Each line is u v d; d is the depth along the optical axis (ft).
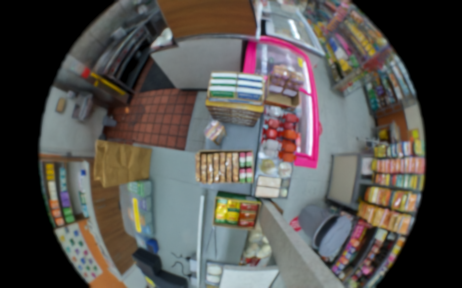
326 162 4.957
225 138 1.796
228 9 1.161
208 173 1.192
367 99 5.058
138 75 5.354
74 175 1.740
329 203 4.492
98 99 3.533
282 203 4.924
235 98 1.171
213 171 1.280
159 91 5.238
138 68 4.690
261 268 0.623
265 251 2.822
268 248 2.823
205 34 1.957
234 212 1.589
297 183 4.948
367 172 2.475
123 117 5.236
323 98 5.092
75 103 1.797
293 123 1.615
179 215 1.862
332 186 4.526
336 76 4.250
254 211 1.505
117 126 5.225
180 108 5.166
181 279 1.687
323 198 4.883
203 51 2.612
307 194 4.915
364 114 5.014
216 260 1.812
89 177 2.248
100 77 2.206
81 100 2.219
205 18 1.415
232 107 1.188
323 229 3.861
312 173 4.952
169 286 1.342
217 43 2.288
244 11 1.191
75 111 1.981
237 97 1.143
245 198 1.635
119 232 3.509
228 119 1.595
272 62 2.302
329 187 4.728
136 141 5.155
